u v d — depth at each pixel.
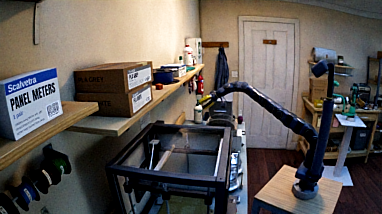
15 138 0.274
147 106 0.761
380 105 2.385
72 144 0.670
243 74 3.111
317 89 2.561
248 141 3.398
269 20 2.792
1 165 0.217
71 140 0.666
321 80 2.507
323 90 2.541
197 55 2.237
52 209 0.529
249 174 2.730
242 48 3.001
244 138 1.769
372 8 2.007
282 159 3.005
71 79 0.660
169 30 1.685
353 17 2.389
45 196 0.511
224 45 3.039
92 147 0.787
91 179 0.769
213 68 3.191
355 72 2.645
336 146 2.648
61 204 0.579
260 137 3.334
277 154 3.162
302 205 0.922
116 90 0.635
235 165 1.250
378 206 1.590
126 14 0.995
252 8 2.806
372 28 2.329
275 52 2.923
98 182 0.815
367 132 2.385
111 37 0.887
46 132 0.330
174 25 1.813
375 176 2.067
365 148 2.503
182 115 2.115
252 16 2.826
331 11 2.488
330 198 0.910
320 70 0.740
